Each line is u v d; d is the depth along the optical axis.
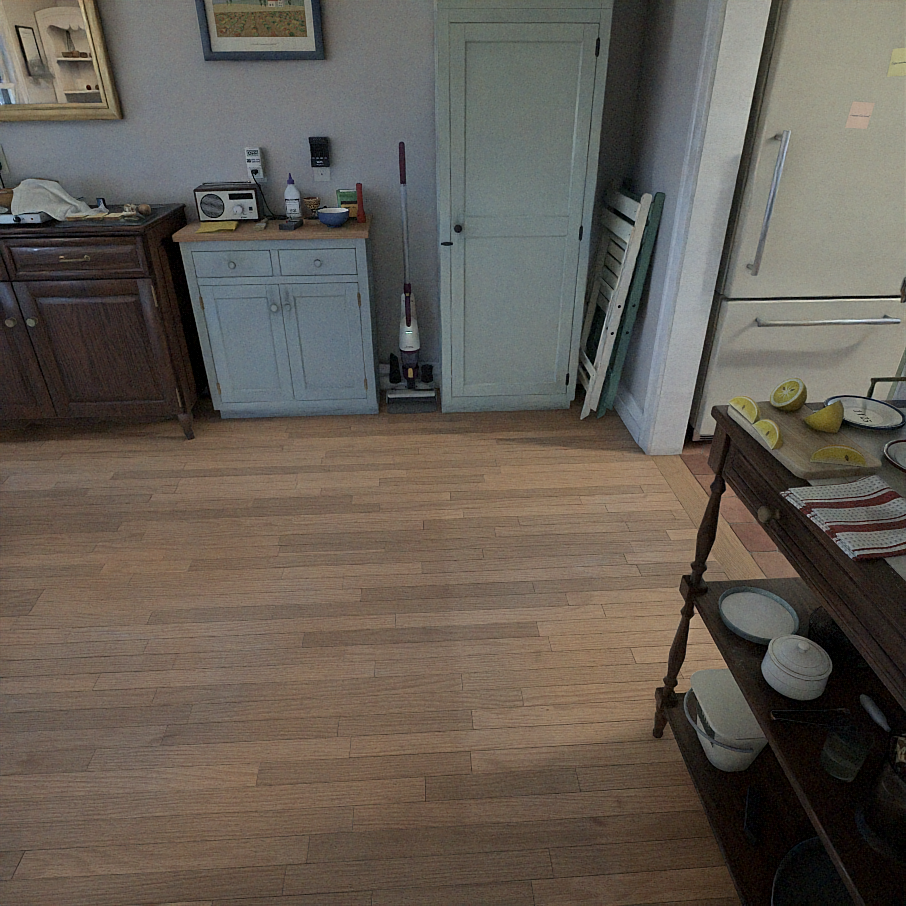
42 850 1.292
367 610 1.882
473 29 2.179
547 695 1.620
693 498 2.376
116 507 2.339
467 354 2.780
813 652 1.035
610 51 2.562
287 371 2.774
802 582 1.288
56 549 2.130
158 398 2.648
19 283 2.374
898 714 1.018
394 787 1.409
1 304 2.418
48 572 2.029
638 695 1.618
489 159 2.395
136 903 1.208
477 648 1.755
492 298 2.663
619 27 2.522
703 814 1.353
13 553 2.112
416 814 1.357
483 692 1.628
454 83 2.257
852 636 0.789
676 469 2.552
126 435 2.814
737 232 2.262
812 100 2.028
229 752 1.484
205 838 1.314
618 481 2.478
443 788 1.407
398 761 1.464
